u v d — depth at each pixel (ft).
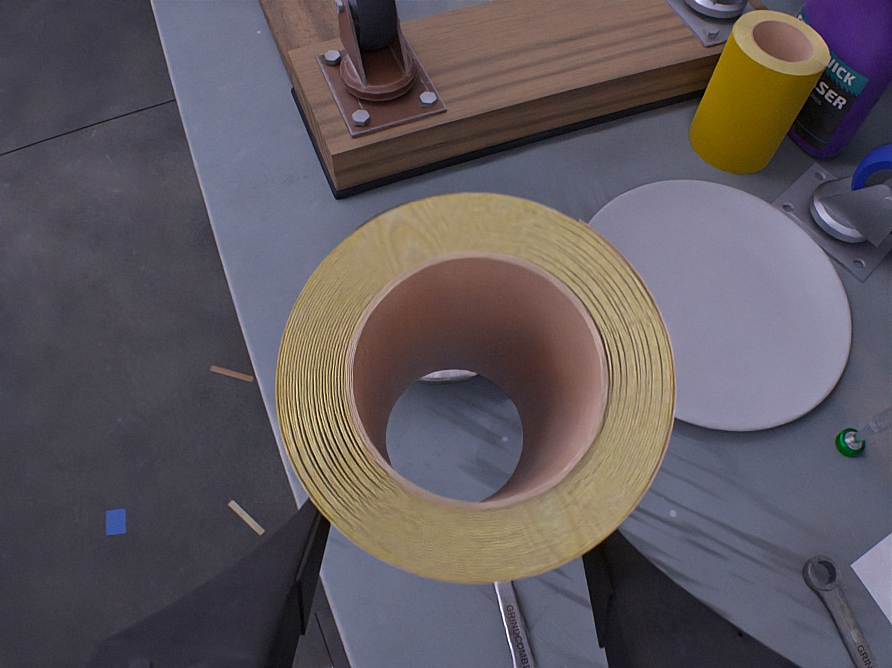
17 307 4.910
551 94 1.854
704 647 0.446
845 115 1.838
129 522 4.216
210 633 0.444
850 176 1.841
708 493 1.527
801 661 1.358
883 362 1.691
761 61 1.647
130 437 4.476
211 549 4.160
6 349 4.748
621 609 0.489
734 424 1.535
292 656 0.498
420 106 1.800
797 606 1.412
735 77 1.729
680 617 0.475
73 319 4.874
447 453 1.558
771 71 1.642
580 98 1.911
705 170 1.968
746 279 1.764
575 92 1.881
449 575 0.421
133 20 6.424
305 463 0.431
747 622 1.396
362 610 1.397
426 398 1.619
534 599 1.415
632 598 0.496
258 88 2.078
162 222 5.288
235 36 2.191
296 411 0.440
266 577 0.505
